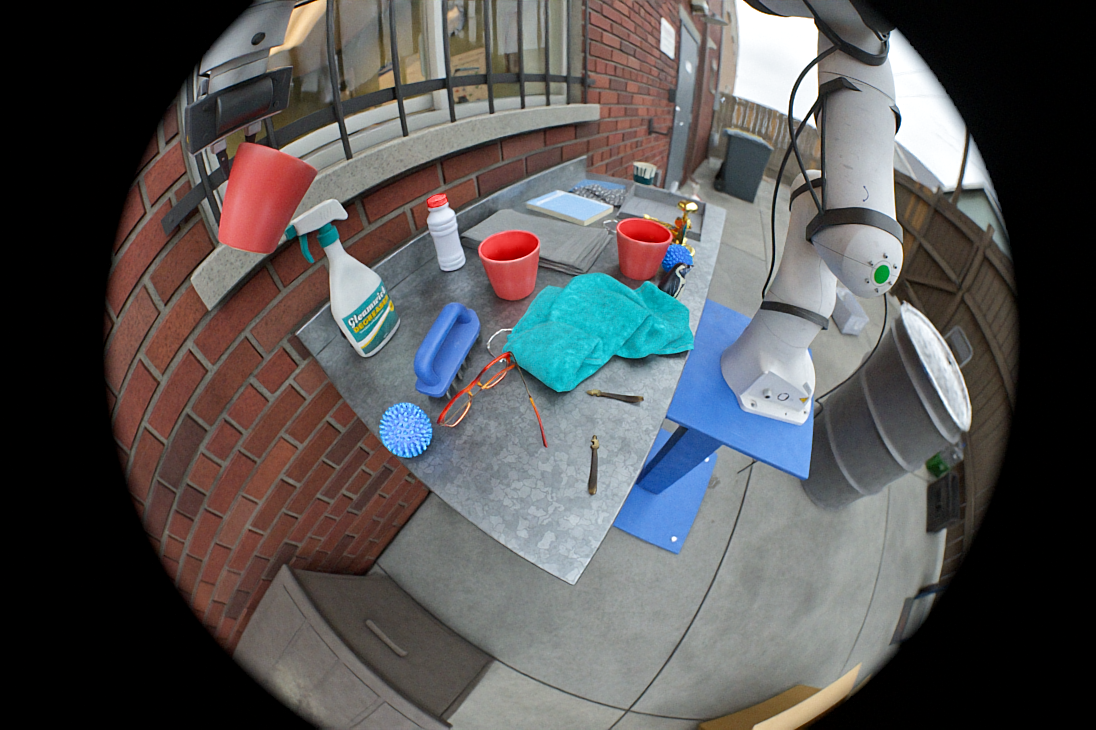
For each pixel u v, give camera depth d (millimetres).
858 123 112
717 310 598
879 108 77
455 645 537
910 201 1485
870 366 687
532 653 599
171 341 131
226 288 212
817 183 226
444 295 536
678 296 488
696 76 2089
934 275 1151
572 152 970
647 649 590
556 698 443
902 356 485
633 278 561
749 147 2789
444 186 594
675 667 507
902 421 456
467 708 363
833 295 287
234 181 100
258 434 338
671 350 429
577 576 239
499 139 658
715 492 1015
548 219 708
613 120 1115
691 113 2476
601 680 504
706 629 609
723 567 787
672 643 593
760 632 526
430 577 784
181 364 156
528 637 649
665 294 480
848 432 731
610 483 312
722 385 468
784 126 3788
